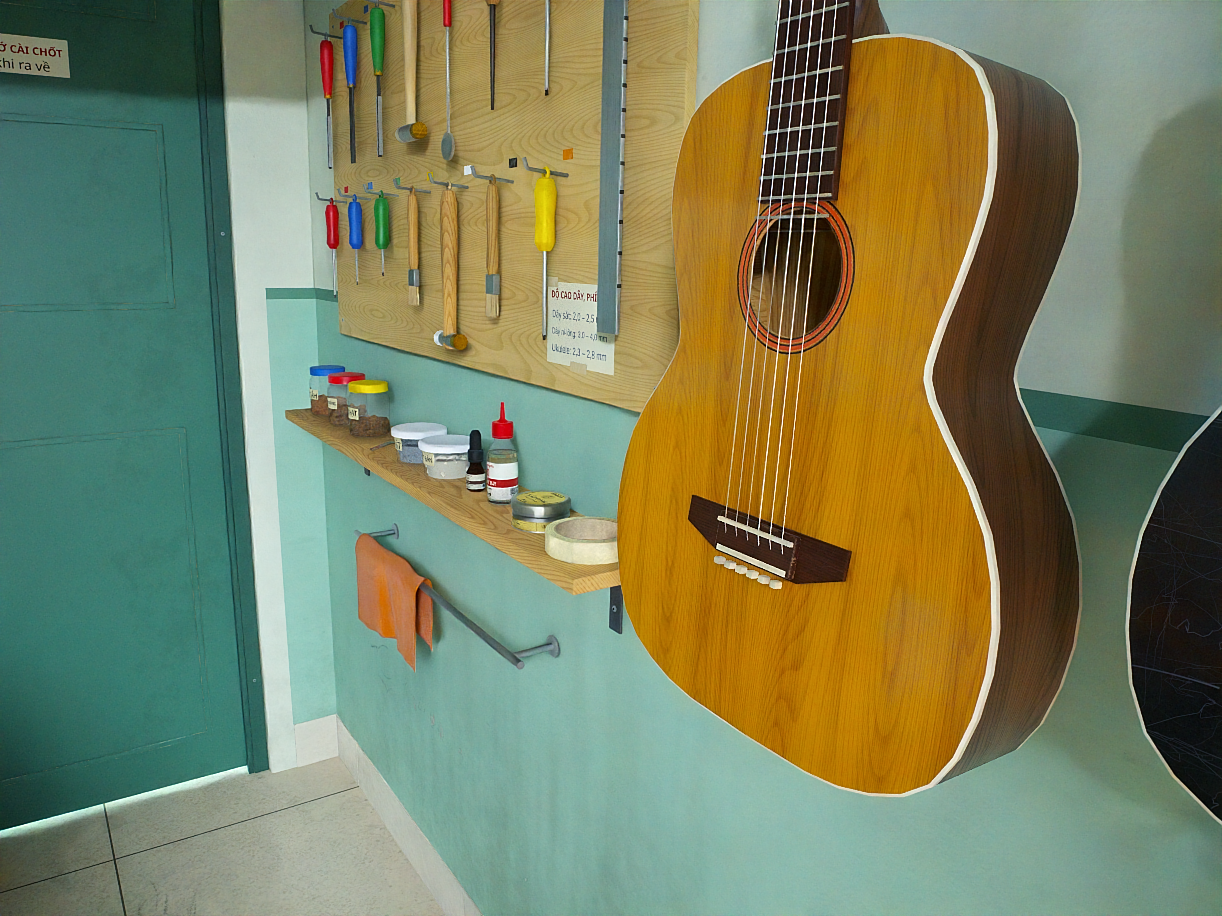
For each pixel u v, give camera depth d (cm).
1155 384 53.9
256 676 211.8
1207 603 39.5
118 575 192.3
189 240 187.1
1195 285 51.4
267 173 188.5
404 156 144.1
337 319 187.8
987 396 54.1
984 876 67.9
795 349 59.4
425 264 141.5
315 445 206.4
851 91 54.2
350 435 155.9
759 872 90.7
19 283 171.3
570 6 99.7
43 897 171.1
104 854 184.6
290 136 189.6
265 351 195.8
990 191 47.2
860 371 55.0
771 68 59.7
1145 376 54.4
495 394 129.3
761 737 64.3
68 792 195.0
